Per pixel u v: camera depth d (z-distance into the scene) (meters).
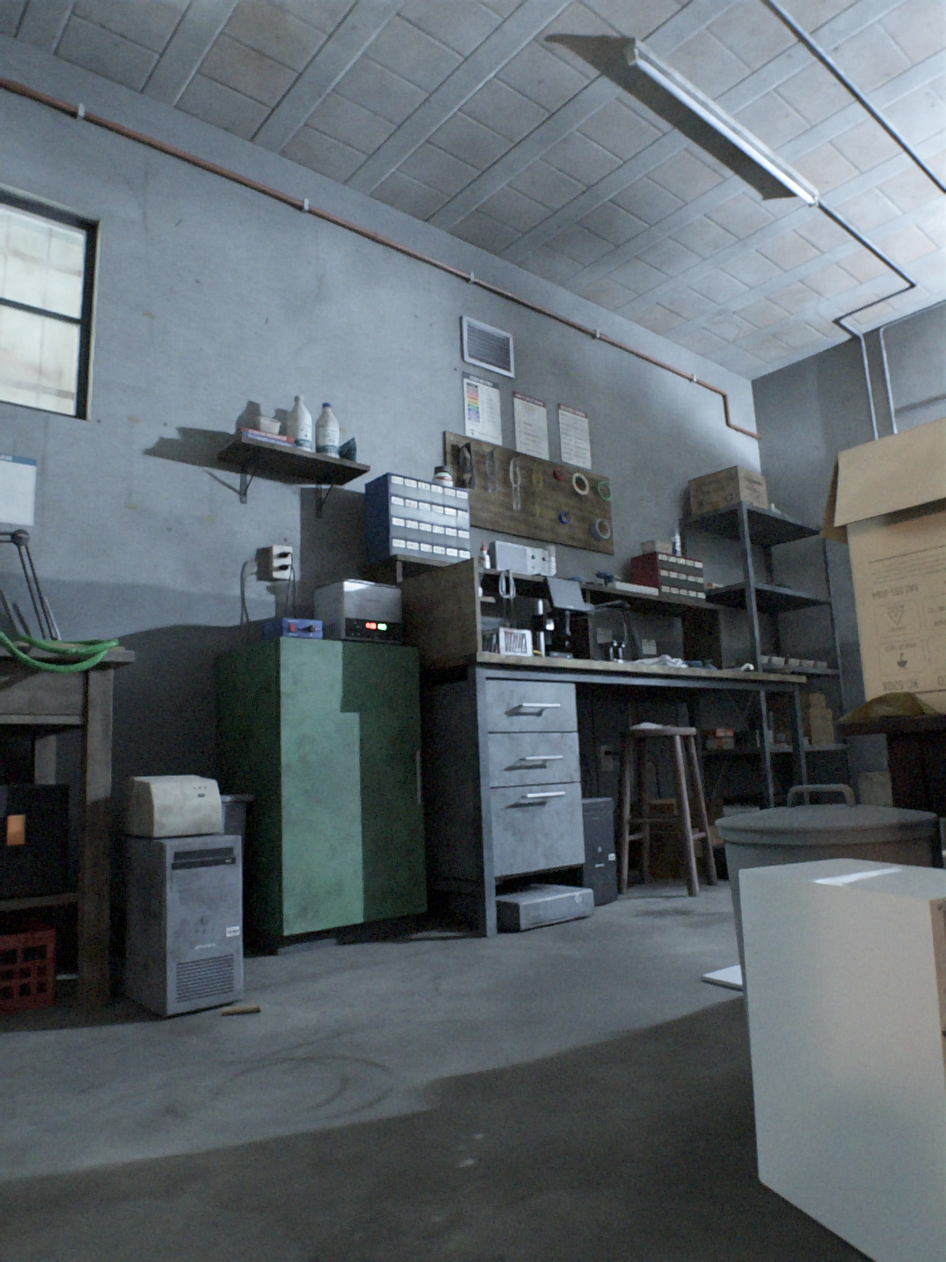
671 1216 0.880
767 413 5.220
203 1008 1.750
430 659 2.718
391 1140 1.105
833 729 4.759
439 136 3.125
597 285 4.190
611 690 3.755
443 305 3.638
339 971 2.091
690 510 4.652
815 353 4.983
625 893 3.133
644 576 4.060
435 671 2.735
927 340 4.472
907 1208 0.729
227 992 1.785
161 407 2.730
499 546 3.344
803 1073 0.872
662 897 3.011
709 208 3.607
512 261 3.959
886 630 1.441
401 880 2.534
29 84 2.575
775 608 4.852
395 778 2.574
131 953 1.856
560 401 4.057
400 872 2.536
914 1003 0.733
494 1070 1.356
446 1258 0.821
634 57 2.696
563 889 2.731
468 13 2.585
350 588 2.593
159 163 2.842
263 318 3.033
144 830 1.859
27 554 2.337
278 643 2.391
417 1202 0.937
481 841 2.485
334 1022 1.657
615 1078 1.295
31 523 2.414
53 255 4.032
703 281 4.181
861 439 4.736
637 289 4.238
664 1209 0.896
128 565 2.587
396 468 3.337
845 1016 0.815
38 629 2.389
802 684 4.926
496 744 2.596
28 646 1.769
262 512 2.920
